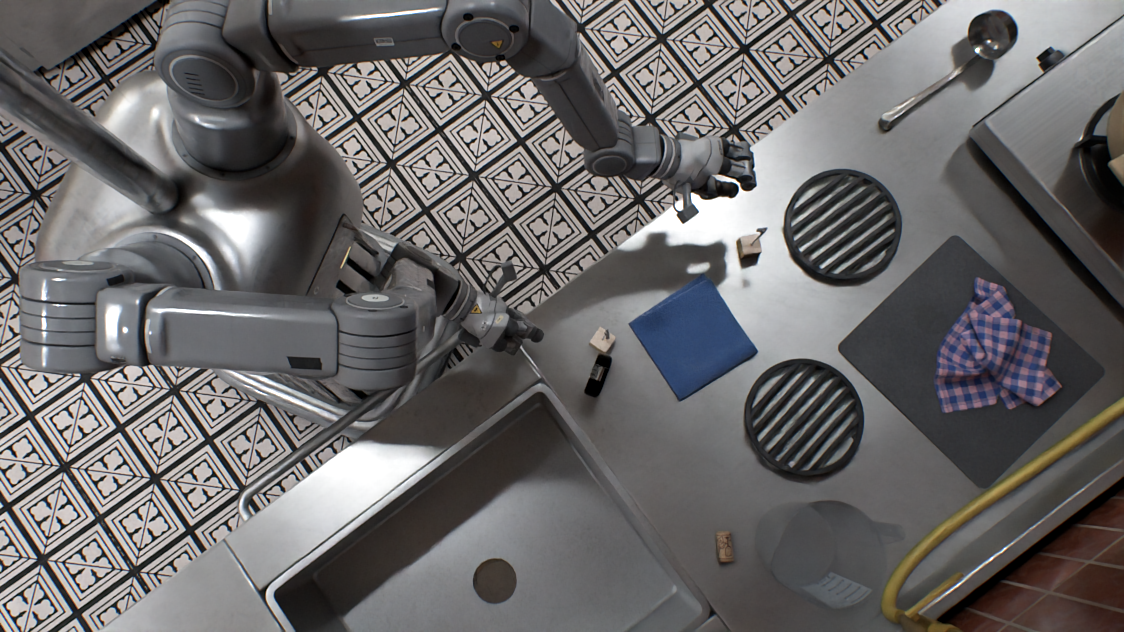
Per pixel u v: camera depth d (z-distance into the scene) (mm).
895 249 1542
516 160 2480
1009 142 1503
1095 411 1519
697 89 2504
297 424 2384
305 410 2213
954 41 1610
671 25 2531
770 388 1528
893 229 1565
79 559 2341
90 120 1037
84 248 1276
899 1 2533
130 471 2371
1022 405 1519
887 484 1505
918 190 1574
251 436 2380
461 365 1538
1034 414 1517
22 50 2325
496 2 1016
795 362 1516
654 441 1517
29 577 2337
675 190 1346
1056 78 1518
